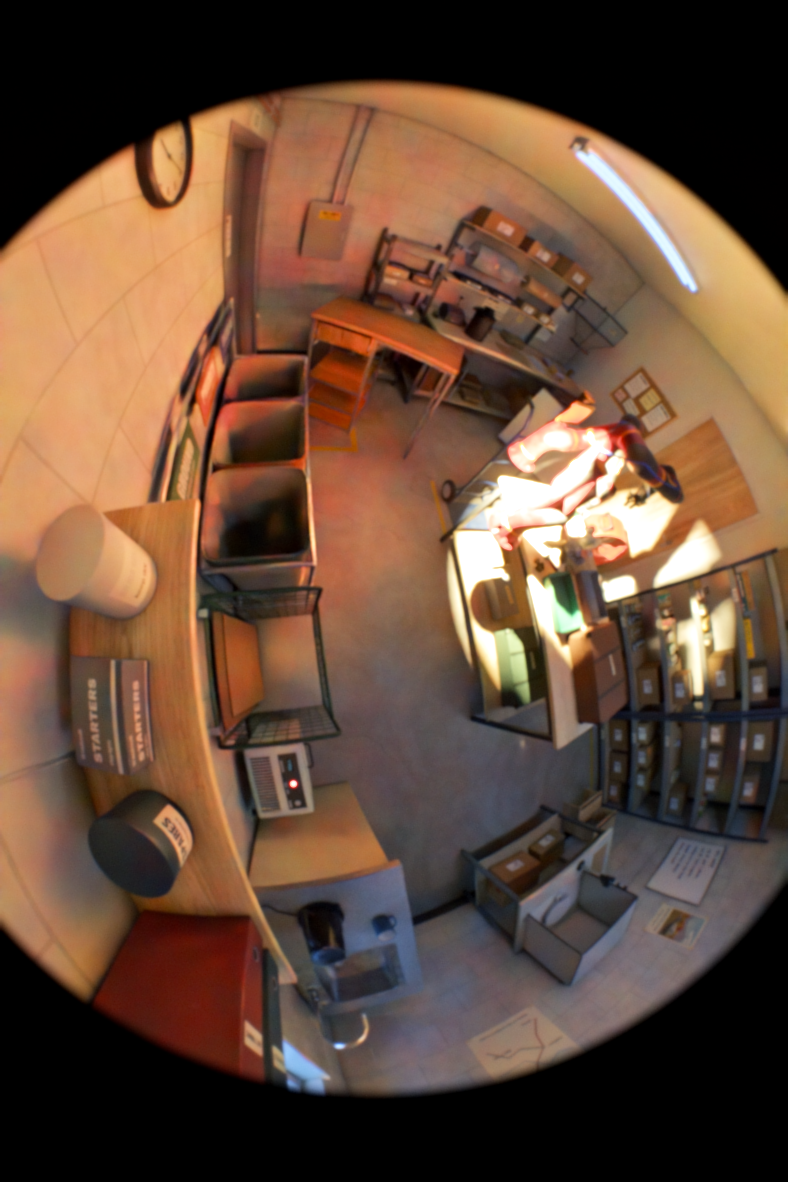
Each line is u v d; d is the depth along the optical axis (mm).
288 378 1348
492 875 1235
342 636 1814
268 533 1591
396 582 2015
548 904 900
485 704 1747
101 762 192
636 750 1763
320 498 2009
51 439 194
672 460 1624
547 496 974
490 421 2904
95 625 280
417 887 1445
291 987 384
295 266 1342
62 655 240
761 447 699
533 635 1802
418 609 2012
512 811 1814
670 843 973
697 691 1497
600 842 1114
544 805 1868
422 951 962
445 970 751
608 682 1114
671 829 1107
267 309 1702
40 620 203
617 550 2274
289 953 496
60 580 173
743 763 695
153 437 528
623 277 1046
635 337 1468
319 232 1031
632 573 2293
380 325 1358
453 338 1748
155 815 207
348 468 2142
